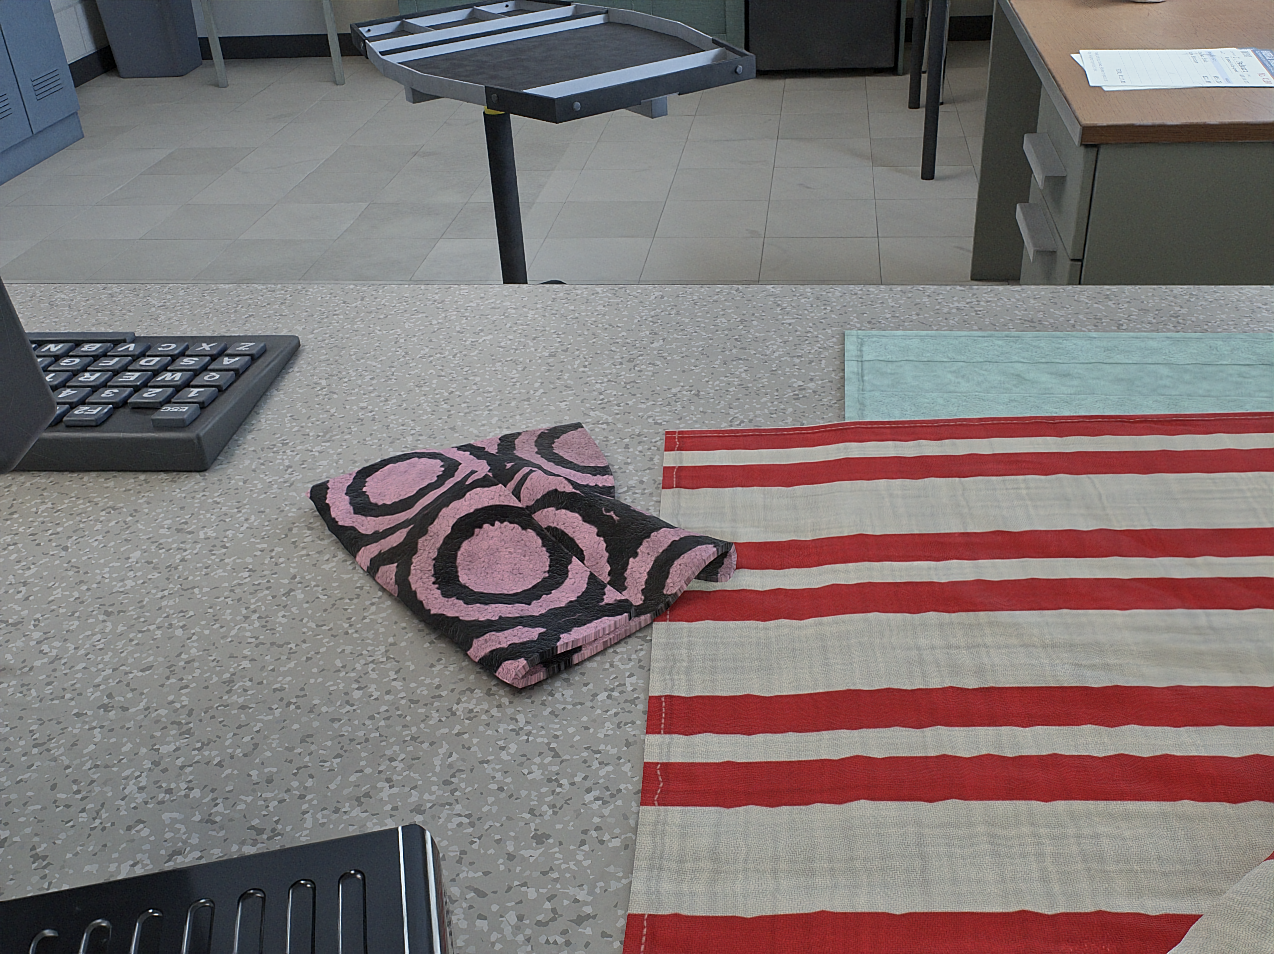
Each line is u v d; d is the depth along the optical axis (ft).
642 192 12.530
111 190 13.527
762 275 10.537
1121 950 1.124
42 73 14.476
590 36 7.782
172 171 14.005
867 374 2.120
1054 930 1.146
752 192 12.353
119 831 1.330
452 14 8.402
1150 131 5.431
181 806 1.356
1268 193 5.533
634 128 14.481
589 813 1.316
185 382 2.116
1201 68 6.092
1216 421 1.914
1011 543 1.669
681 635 1.554
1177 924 1.144
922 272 10.410
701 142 13.871
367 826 1.317
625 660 1.526
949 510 1.745
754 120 14.498
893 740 1.366
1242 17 6.989
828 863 1.228
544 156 13.742
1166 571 1.599
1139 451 1.852
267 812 1.342
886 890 1.195
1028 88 9.380
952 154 13.034
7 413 1.207
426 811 1.331
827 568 1.649
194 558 1.767
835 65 15.773
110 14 17.532
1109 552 1.640
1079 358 2.128
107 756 1.430
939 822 1.263
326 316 2.474
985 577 1.608
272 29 18.445
